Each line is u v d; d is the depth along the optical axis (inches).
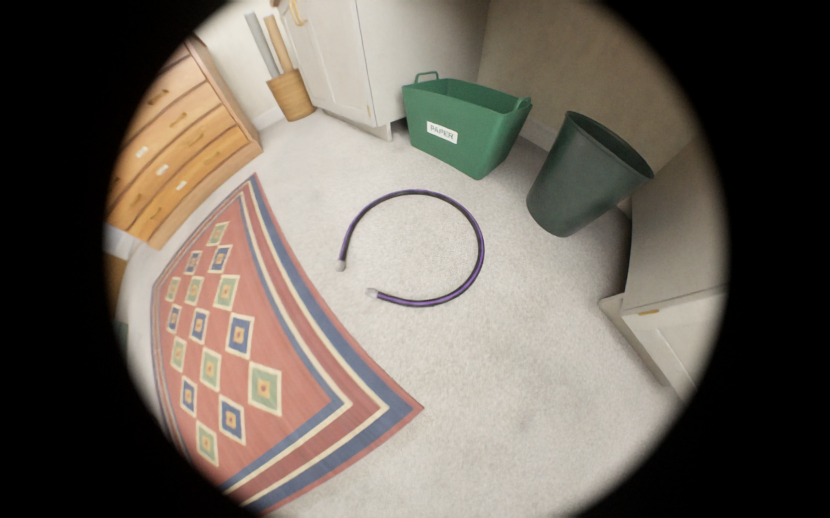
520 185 20.41
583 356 10.76
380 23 9.76
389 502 5.74
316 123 32.69
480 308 13.75
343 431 8.94
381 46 12.20
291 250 16.47
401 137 25.93
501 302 13.88
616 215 18.53
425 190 18.92
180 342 10.24
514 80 20.21
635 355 9.43
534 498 4.75
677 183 7.03
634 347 9.66
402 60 15.03
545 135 23.37
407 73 17.04
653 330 6.16
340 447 8.18
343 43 11.68
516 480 6.14
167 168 13.11
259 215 19.21
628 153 8.90
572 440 7.07
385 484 6.71
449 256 15.98
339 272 15.46
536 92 19.21
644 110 8.45
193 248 17.25
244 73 22.34
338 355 11.98
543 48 12.80
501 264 15.48
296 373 10.98
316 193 20.43
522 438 8.17
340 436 8.69
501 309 13.60
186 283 14.27
